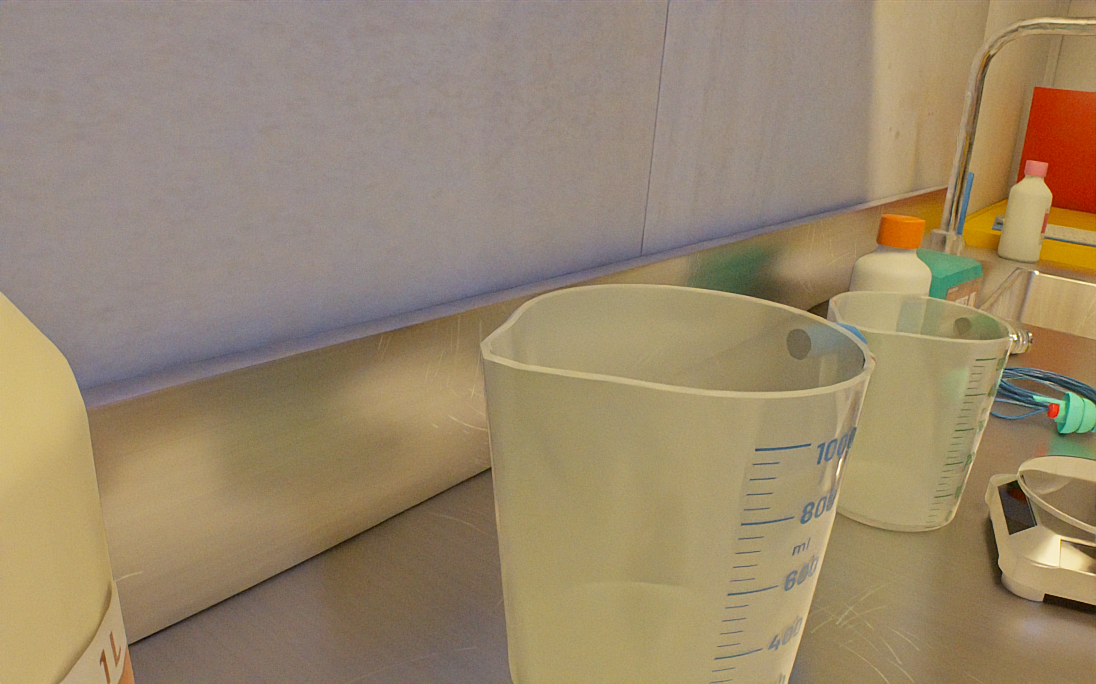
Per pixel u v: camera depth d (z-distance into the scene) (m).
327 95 0.319
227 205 0.296
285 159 0.310
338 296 0.348
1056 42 2.336
